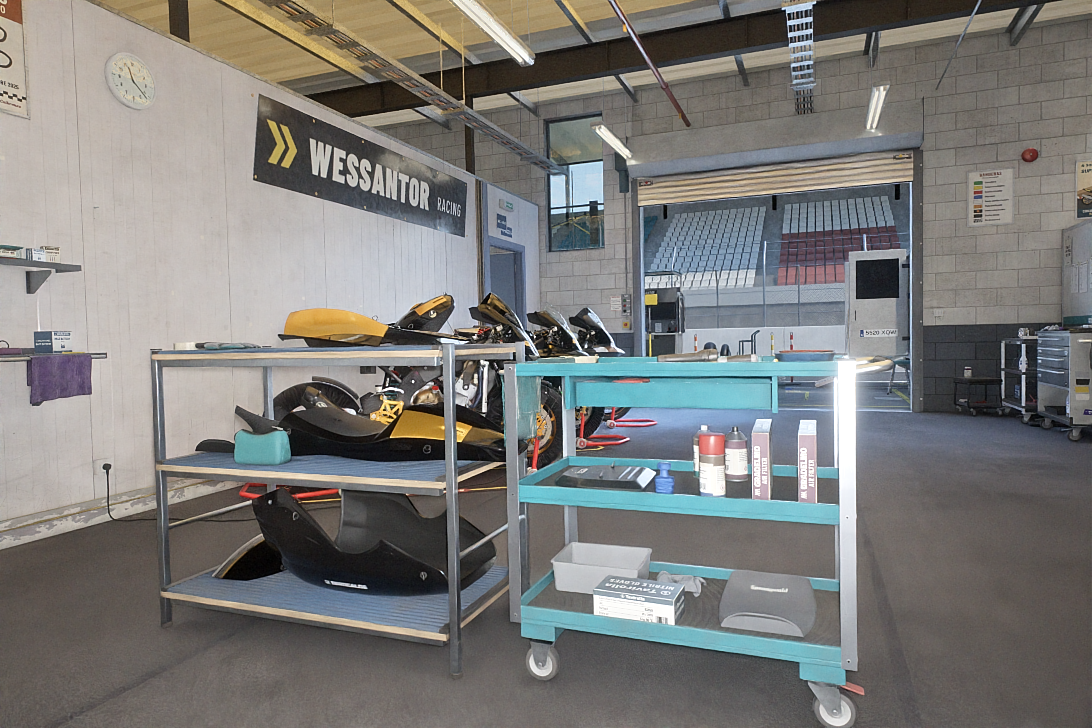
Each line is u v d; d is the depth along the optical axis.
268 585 2.324
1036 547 3.010
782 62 8.392
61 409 3.605
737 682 1.891
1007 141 7.722
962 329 7.947
